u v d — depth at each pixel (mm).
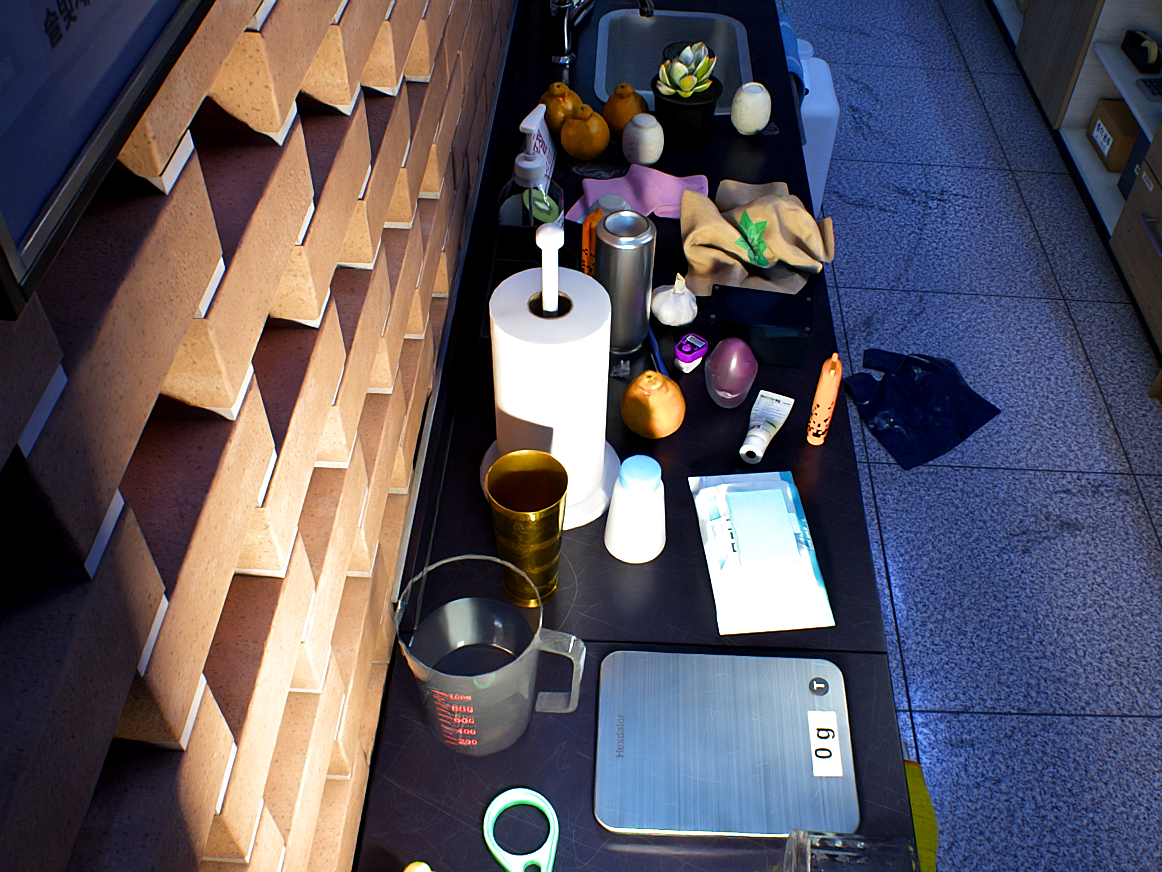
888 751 938
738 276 1325
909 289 2815
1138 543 2252
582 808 894
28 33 304
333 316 722
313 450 688
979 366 2619
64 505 369
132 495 509
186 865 494
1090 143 3143
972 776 1877
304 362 674
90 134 343
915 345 2663
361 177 784
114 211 437
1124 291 2848
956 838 1797
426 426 1122
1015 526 2275
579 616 1025
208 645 516
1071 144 3133
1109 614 2124
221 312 512
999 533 2260
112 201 442
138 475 518
